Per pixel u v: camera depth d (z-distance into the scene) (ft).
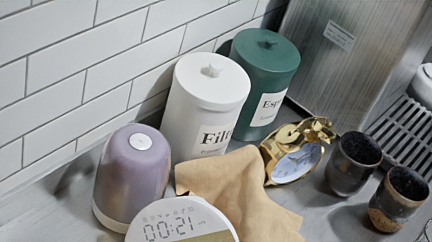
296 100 3.838
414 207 3.123
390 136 3.886
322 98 3.701
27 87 2.281
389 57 3.286
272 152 3.131
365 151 3.431
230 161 3.087
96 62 2.560
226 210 3.015
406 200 3.090
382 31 3.247
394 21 3.175
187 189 3.144
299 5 3.523
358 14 3.298
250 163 3.086
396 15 3.152
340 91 3.594
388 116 3.921
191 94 2.879
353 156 3.489
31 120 2.433
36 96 2.363
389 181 3.339
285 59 3.289
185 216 2.514
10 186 2.598
